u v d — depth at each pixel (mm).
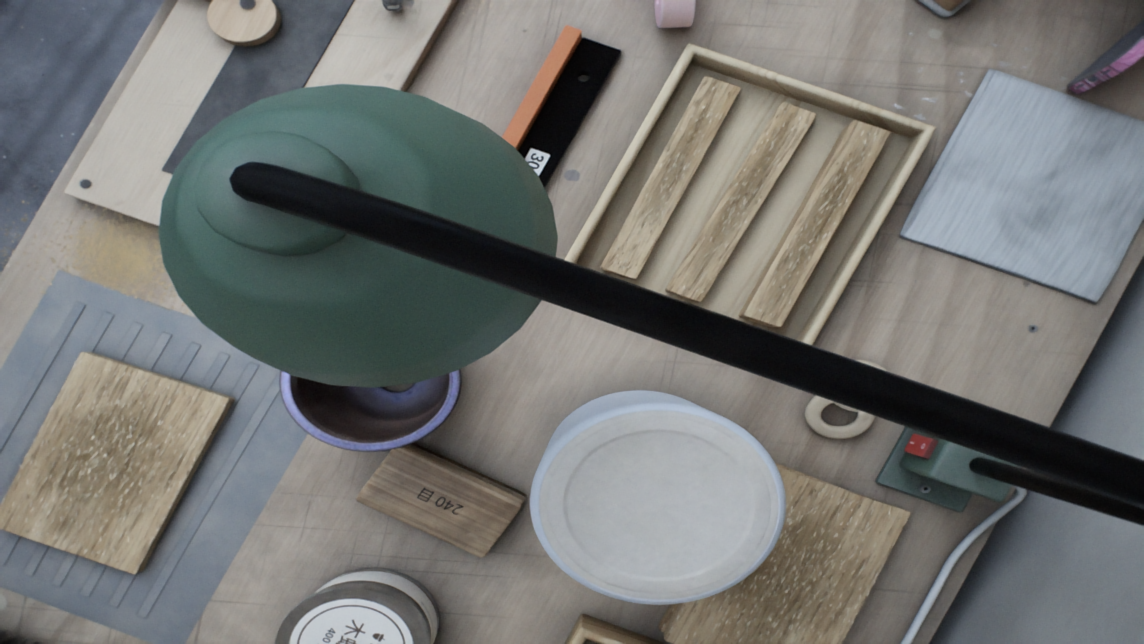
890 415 256
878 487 756
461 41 773
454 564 755
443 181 355
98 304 762
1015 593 721
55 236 768
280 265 332
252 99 752
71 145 1581
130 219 768
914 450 714
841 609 728
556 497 542
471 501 727
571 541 541
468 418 760
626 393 689
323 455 759
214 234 334
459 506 727
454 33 773
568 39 746
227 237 309
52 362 760
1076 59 769
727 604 729
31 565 752
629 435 545
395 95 397
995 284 762
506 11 773
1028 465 257
